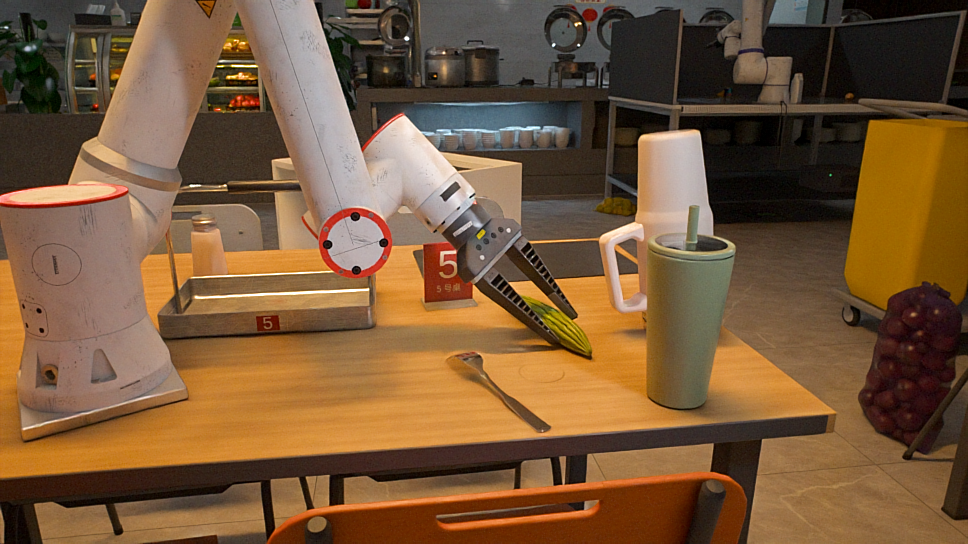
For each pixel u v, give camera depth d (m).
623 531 0.496
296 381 0.766
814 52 5.451
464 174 1.818
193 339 0.883
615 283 0.871
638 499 0.479
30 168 5.149
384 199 0.820
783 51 5.417
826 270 3.688
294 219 2.130
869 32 5.006
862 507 1.707
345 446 0.635
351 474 1.206
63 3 8.020
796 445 1.985
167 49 0.743
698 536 0.486
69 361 0.663
